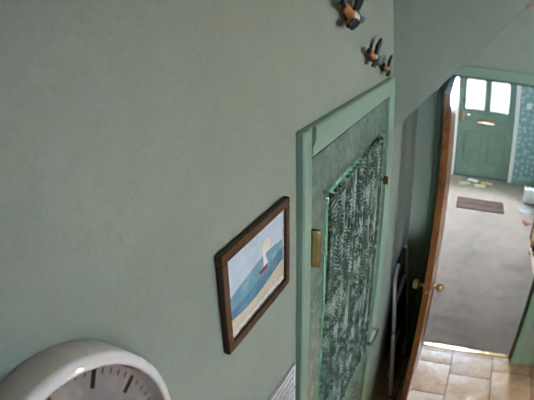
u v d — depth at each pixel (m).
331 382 1.403
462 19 1.514
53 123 0.343
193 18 0.499
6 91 0.292
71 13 0.335
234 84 0.611
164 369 0.540
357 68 1.195
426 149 2.688
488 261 4.313
